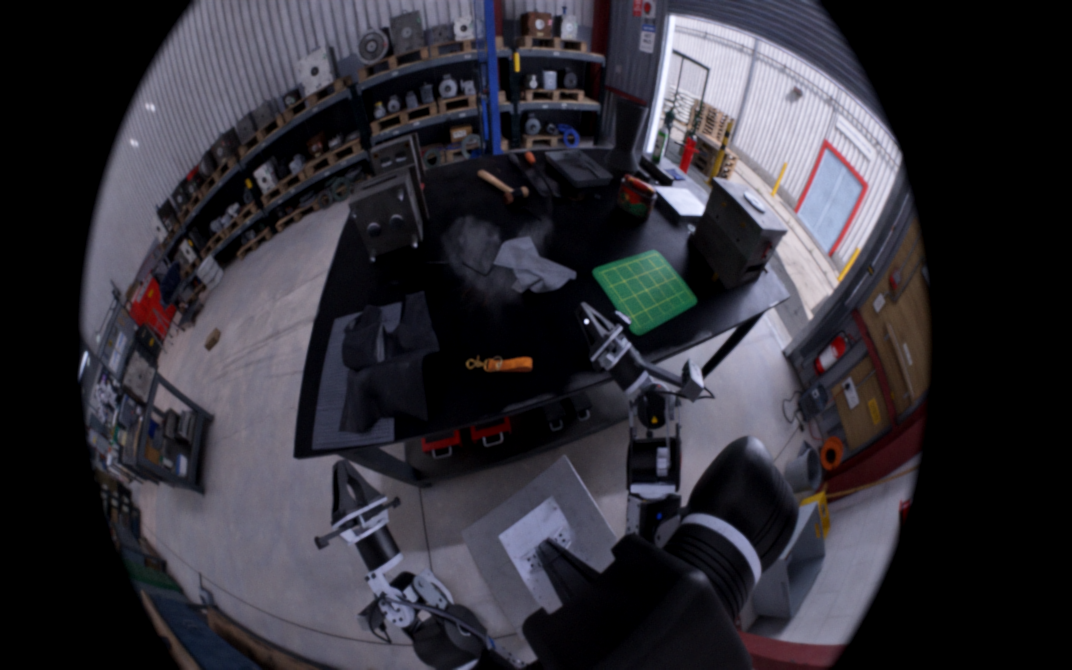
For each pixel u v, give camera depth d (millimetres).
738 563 89
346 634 742
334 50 1700
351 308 651
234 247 3013
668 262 692
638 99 2468
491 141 2423
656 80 2021
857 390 552
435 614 219
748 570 83
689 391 281
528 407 498
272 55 1292
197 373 1630
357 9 1486
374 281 699
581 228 775
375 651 719
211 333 1808
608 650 77
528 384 516
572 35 2130
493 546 698
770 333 1559
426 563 1014
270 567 843
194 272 2283
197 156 1396
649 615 82
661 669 56
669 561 113
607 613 112
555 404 1120
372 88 2458
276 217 3031
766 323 1619
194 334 2029
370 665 663
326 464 1256
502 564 667
